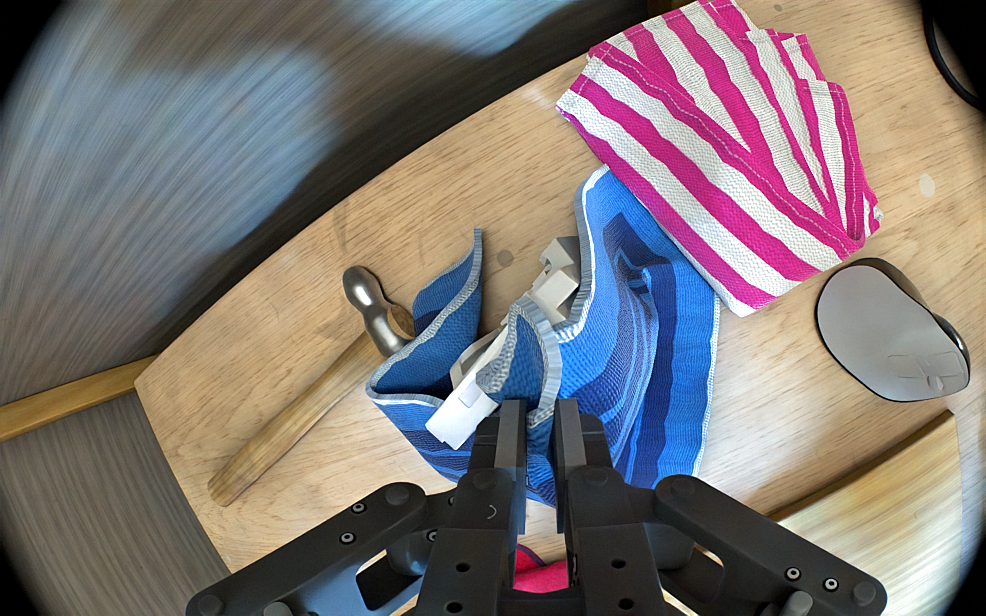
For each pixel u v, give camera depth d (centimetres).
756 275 20.8
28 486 32.9
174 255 32.1
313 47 18.9
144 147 18.0
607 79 23.0
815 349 23.3
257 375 37.4
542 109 26.0
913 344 16.7
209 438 42.0
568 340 14.7
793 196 19.3
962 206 17.7
